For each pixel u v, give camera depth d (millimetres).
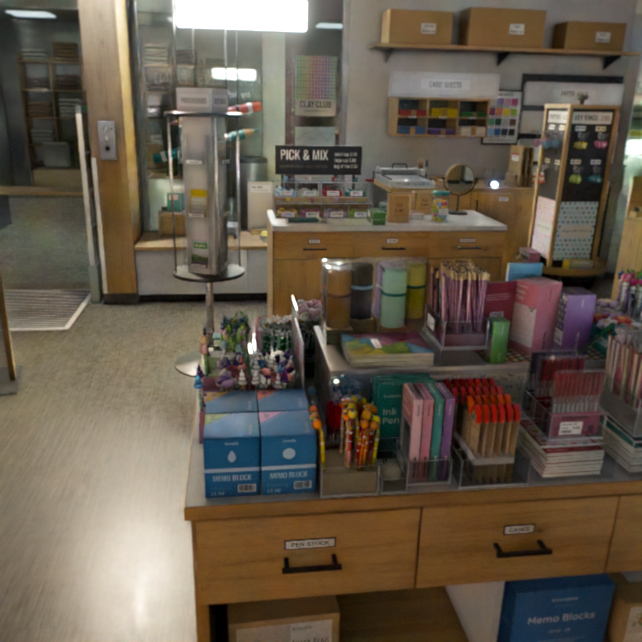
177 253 4846
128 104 4705
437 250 3507
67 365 3756
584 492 1424
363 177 5445
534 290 1581
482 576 1456
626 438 1490
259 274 4982
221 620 1783
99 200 4646
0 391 3390
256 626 1527
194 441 1559
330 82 5121
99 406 3261
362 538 1378
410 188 4920
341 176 5437
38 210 8977
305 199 3686
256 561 1361
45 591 2027
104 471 2690
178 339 4208
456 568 1438
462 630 1767
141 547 2237
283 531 1346
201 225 3482
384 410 1454
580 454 1432
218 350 2013
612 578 1762
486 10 4911
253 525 1331
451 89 5035
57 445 2884
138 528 2336
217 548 1338
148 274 4867
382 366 1544
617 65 5425
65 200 9925
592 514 1440
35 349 3986
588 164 3587
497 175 5593
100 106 4447
